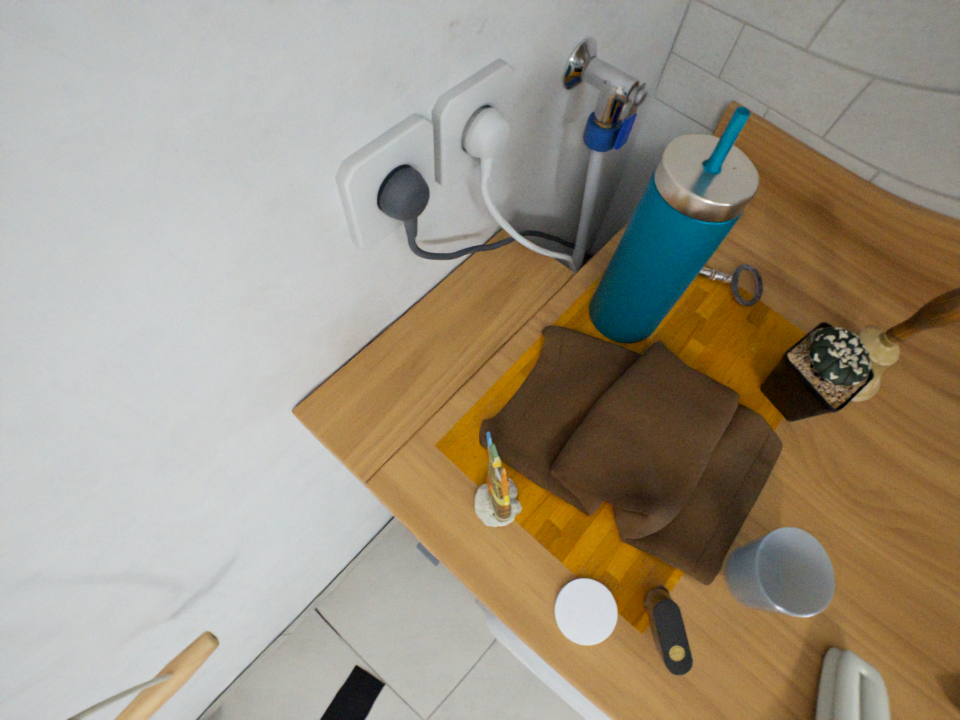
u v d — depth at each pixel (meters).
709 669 0.391
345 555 1.093
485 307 0.536
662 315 0.479
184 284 0.287
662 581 0.422
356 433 0.468
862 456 0.479
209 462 0.429
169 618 0.568
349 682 1.121
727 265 0.576
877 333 0.473
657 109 0.718
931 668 0.404
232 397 0.396
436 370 0.501
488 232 0.572
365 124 0.317
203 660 0.498
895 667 0.401
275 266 0.338
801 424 0.492
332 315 0.431
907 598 0.423
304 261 0.357
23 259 0.205
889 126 0.529
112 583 0.423
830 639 0.404
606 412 0.466
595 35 0.465
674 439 0.454
